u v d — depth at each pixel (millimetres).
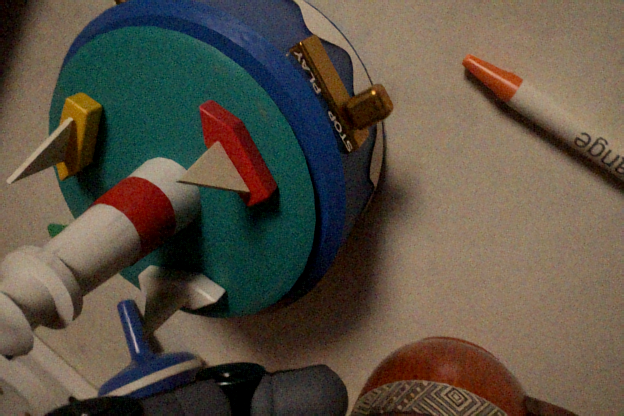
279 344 254
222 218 156
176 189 148
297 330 245
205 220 159
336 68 158
